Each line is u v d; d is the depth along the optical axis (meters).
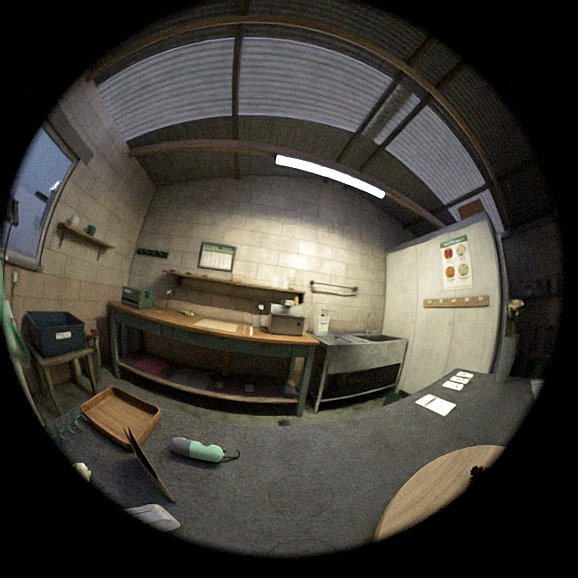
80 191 0.575
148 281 1.785
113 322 1.086
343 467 0.157
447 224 1.990
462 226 1.067
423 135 1.001
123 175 1.124
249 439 0.249
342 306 2.239
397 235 2.669
